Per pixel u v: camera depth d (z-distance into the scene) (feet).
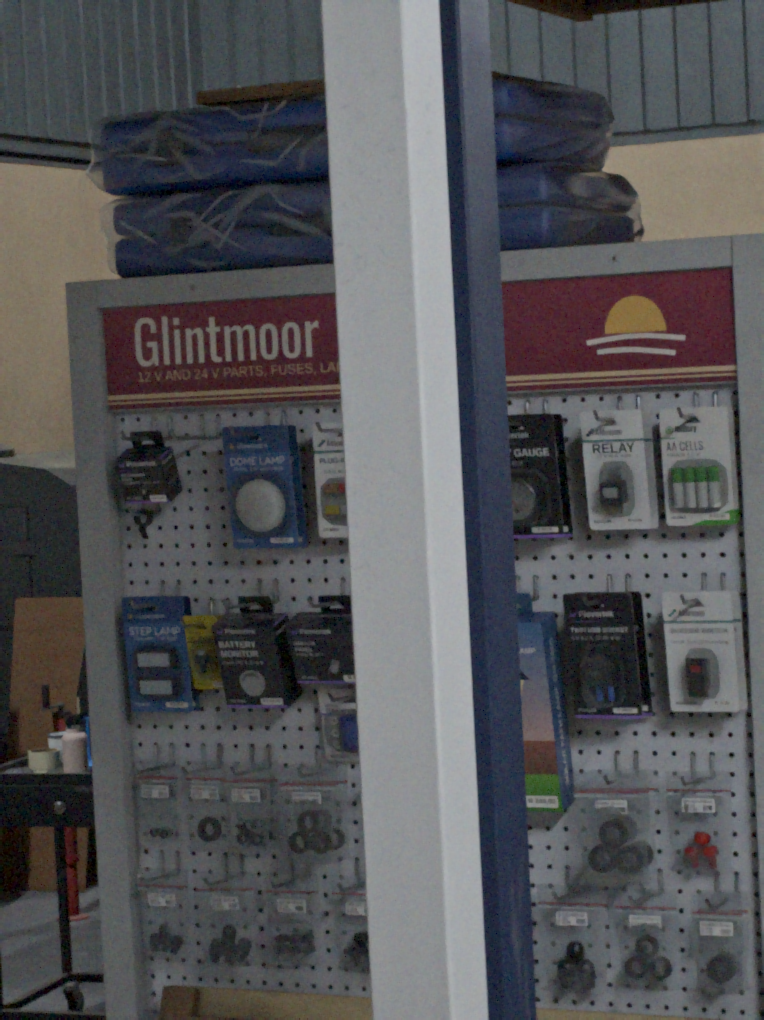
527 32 45.574
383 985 5.576
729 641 10.229
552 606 10.776
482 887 8.189
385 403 5.484
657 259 10.380
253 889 11.351
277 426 11.028
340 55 5.475
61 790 22.809
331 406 11.149
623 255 10.440
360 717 5.558
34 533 31.419
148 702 11.464
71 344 11.567
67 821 22.808
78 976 24.464
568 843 10.815
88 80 44.455
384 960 5.572
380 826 5.554
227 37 48.098
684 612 10.287
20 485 31.459
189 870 11.600
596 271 10.493
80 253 44.049
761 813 10.348
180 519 11.502
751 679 10.329
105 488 11.541
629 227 11.709
